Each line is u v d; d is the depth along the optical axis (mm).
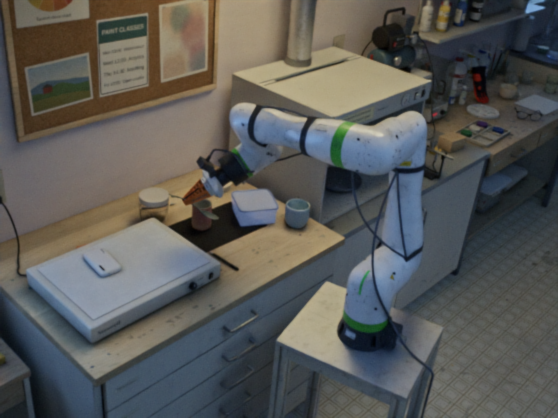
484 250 3975
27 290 2012
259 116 1908
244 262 2223
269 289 2180
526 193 4280
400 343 1950
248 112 1932
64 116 2182
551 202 4556
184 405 2091
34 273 1986
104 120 2323
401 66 3244
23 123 2084
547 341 3313
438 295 3562
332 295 2169
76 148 2284
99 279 1982
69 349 1815
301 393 2667
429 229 3146
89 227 2327
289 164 2553
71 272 2000
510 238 4114
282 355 1979
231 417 2336
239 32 2625
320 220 2576
